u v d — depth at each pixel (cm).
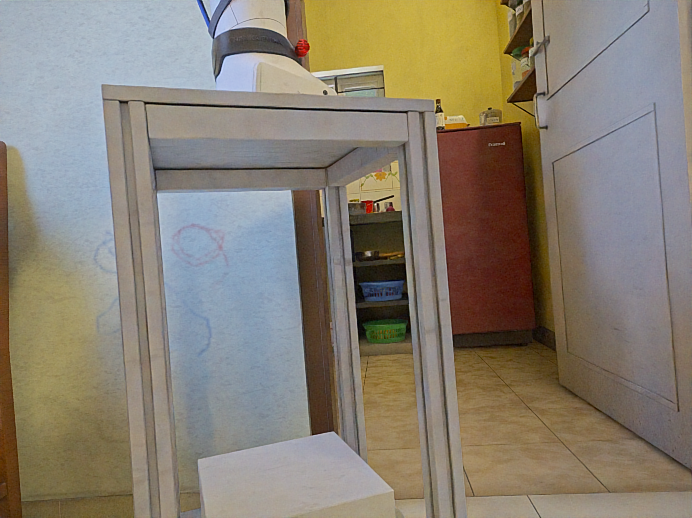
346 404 96.1
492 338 280.5
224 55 71.0
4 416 101.9
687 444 119.9
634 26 128.2
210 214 106.2
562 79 173.3
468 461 133.9
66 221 108.5
